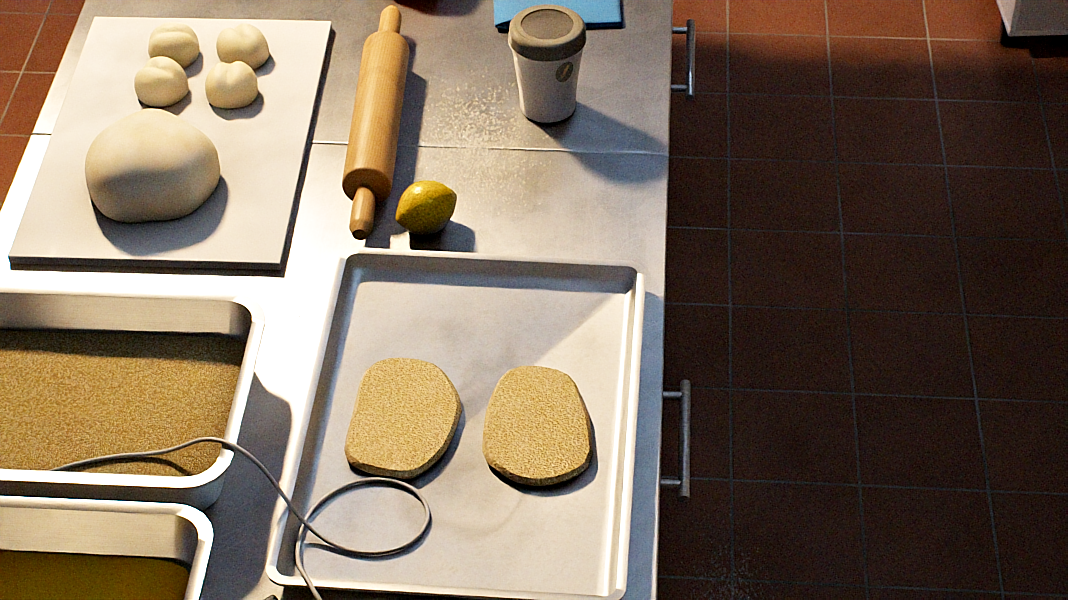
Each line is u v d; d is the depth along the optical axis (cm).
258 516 188.2
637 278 208.0
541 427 194.0
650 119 231.8
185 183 215.7
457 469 191.7
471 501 188.6
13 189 224.4
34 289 202.5
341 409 197.8
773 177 364.1
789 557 298.6
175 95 232.6
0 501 181.5
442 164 226.3
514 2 247.9
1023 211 355.9
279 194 221.1
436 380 198.9
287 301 210.0
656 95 235.1
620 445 193.0
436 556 183.8
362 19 247.6
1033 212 355.7
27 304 202.9
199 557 176.3
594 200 221.2
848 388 324.3
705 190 361.8
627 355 202.0
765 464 312.5
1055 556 297.9
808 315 337.1
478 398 198.6
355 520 187.2
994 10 401.5
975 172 364.2
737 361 329.4
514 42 224.4
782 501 306.8
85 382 198.4
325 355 200.7
